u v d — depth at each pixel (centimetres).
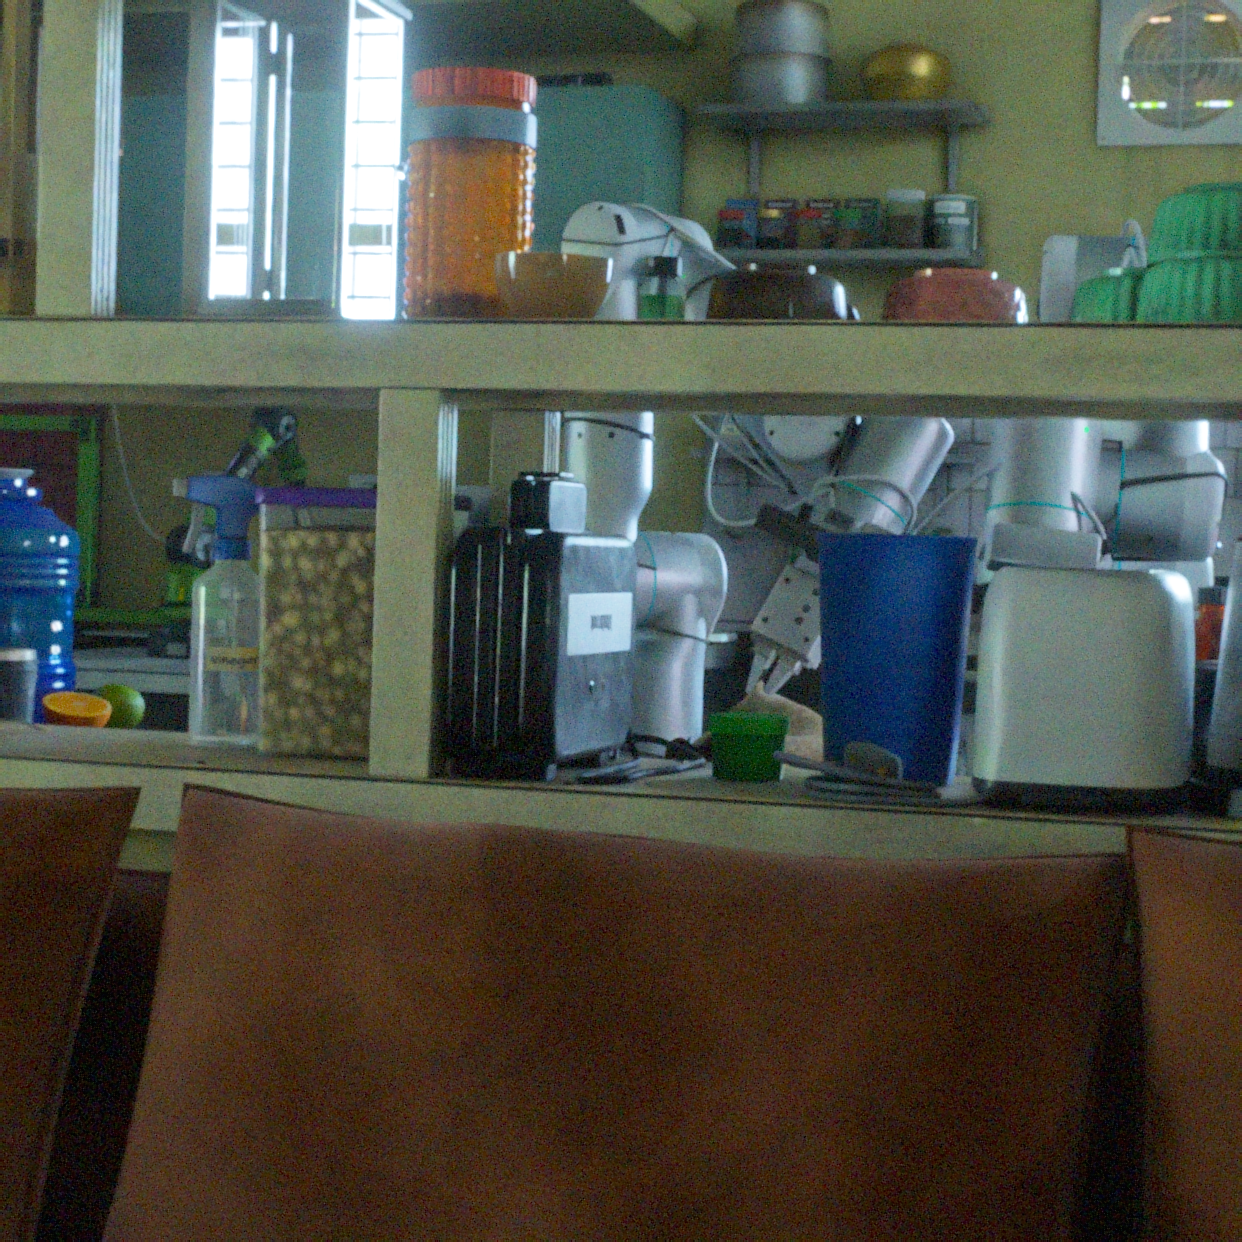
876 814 186.9
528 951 152.8
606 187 533.6
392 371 197.0
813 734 267.7
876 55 529.3
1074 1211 149.0
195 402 230.3
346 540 210.5
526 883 155.8
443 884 156.1
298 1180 151.8
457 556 196.2
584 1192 145.7
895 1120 144.4
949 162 544.0
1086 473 227.7
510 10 524.3
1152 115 552.8
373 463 583.8
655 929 153.6
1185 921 146.0
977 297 201.5
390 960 154.5
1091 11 536.2
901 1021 147.0
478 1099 149.6
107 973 179.7
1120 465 235.7
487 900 154.7
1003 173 542.0
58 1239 179.6
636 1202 145.0
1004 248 542.2
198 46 229.6
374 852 160.3
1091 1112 150.9
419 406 196.4
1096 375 181.8
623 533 301.2
